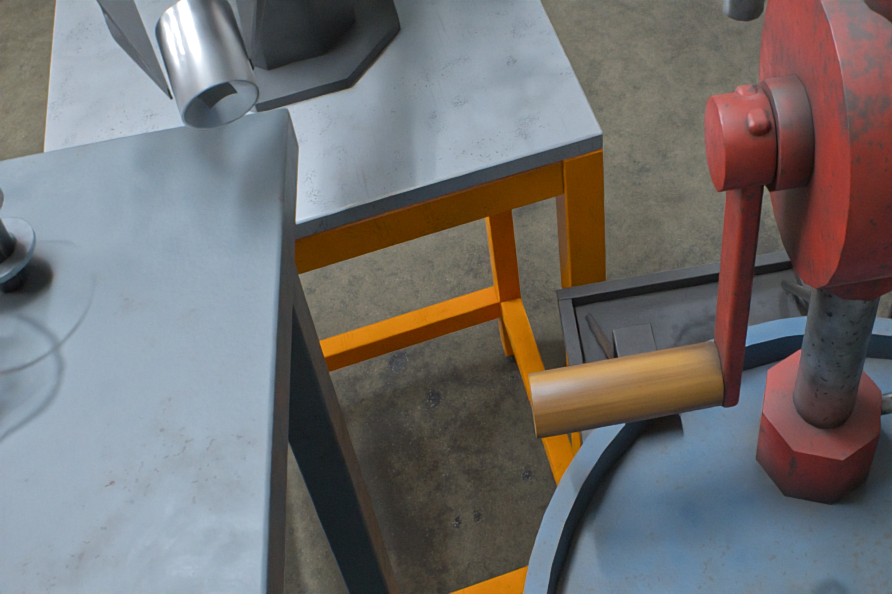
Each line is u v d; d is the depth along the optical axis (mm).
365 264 1810
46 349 507
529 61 876
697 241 1803
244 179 574
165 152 593
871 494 535
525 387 1491
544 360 1663
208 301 520
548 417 475
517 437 1577
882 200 353
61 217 565
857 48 344
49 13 2363
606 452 544
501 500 1512
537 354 1491
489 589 1275
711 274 880
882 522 524
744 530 526
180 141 598
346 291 1774
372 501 1522
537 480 1530
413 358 1679
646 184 1895
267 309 515
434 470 1549
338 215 783
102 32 944
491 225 1444
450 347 1689
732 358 469
